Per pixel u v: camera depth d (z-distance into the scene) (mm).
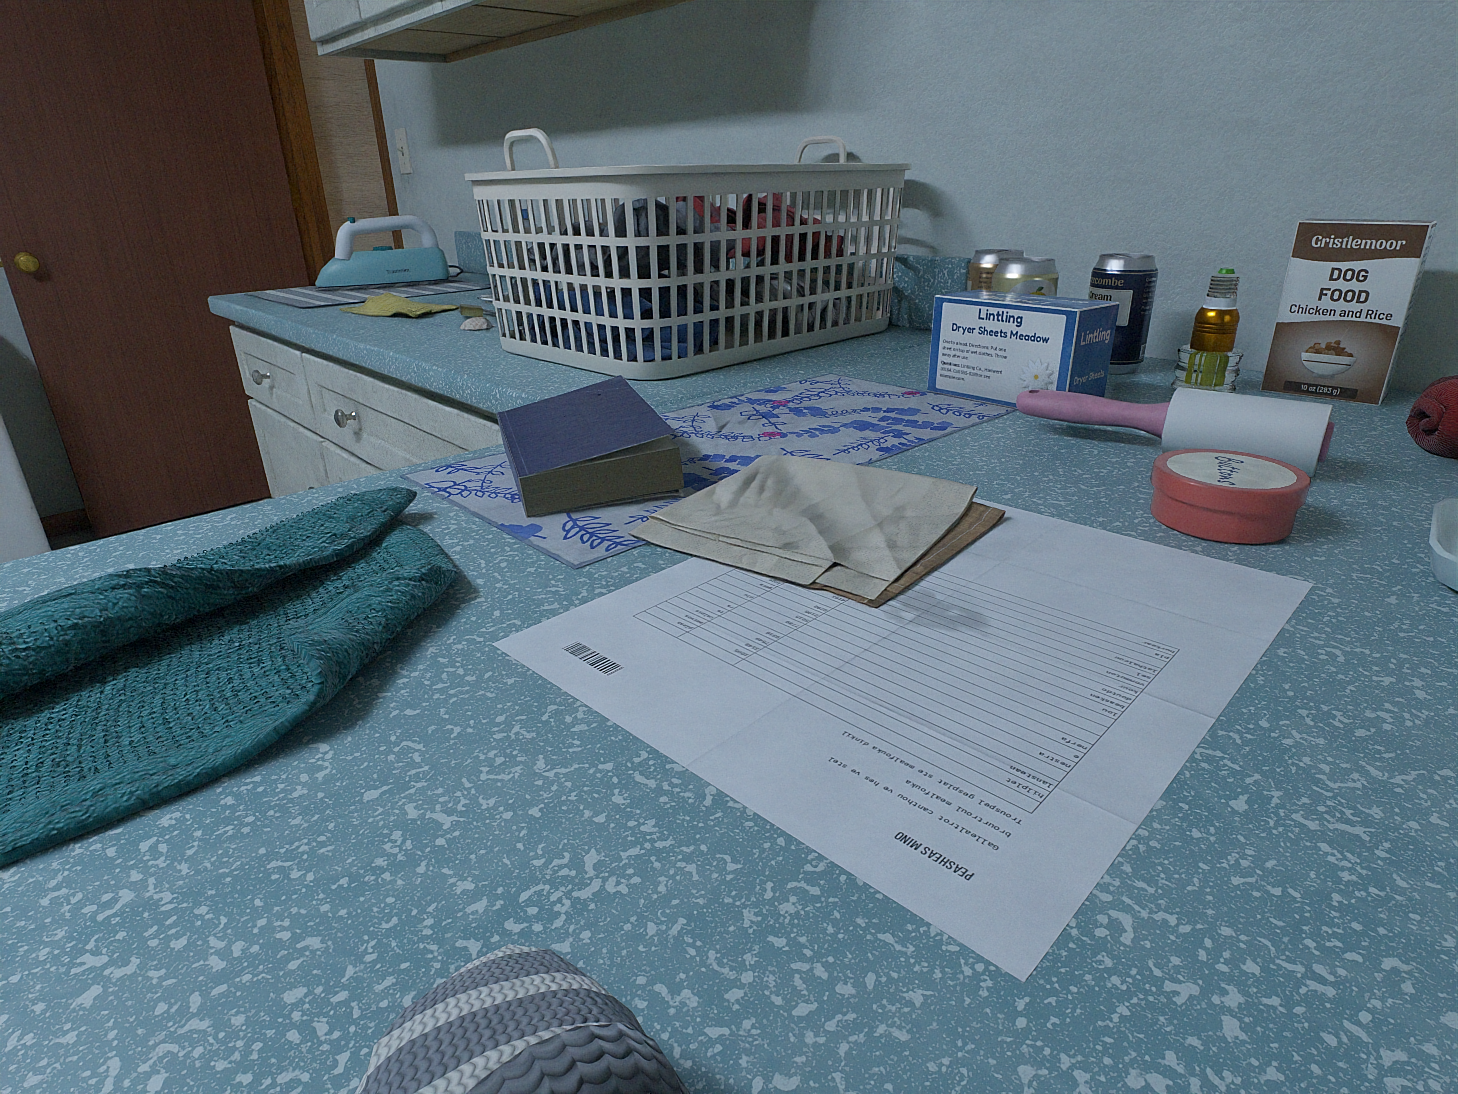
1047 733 332
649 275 1043
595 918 254
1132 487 588
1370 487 577
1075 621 414
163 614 400
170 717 350
